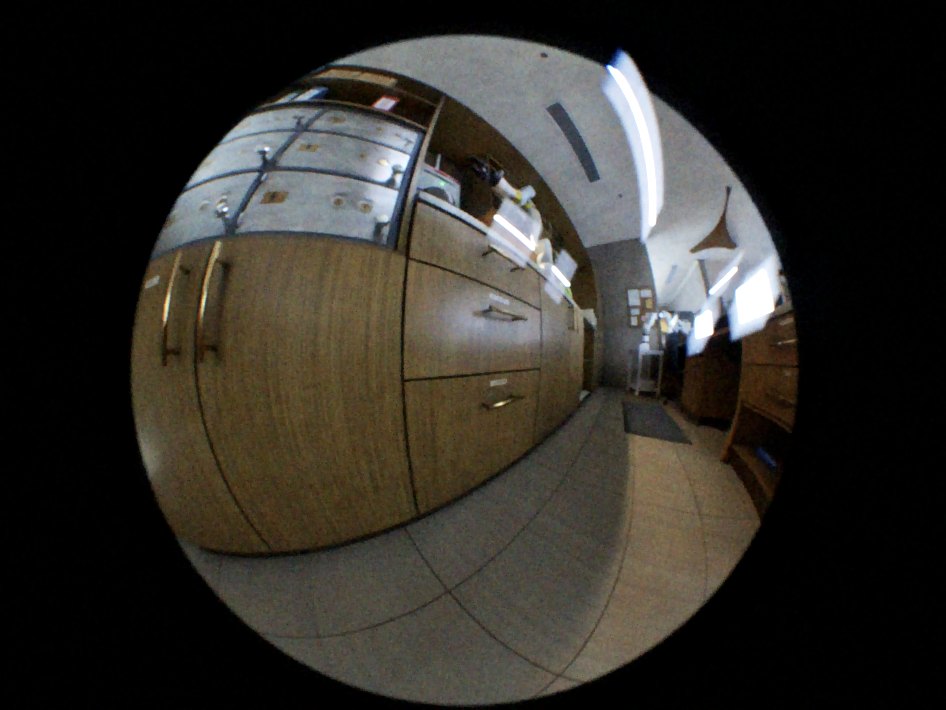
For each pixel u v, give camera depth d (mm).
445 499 380
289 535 129
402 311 295
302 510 162
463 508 455
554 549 265
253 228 91
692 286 1546
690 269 1390
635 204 989
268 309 138
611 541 223
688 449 410
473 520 404
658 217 933
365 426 254
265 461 134
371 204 228
